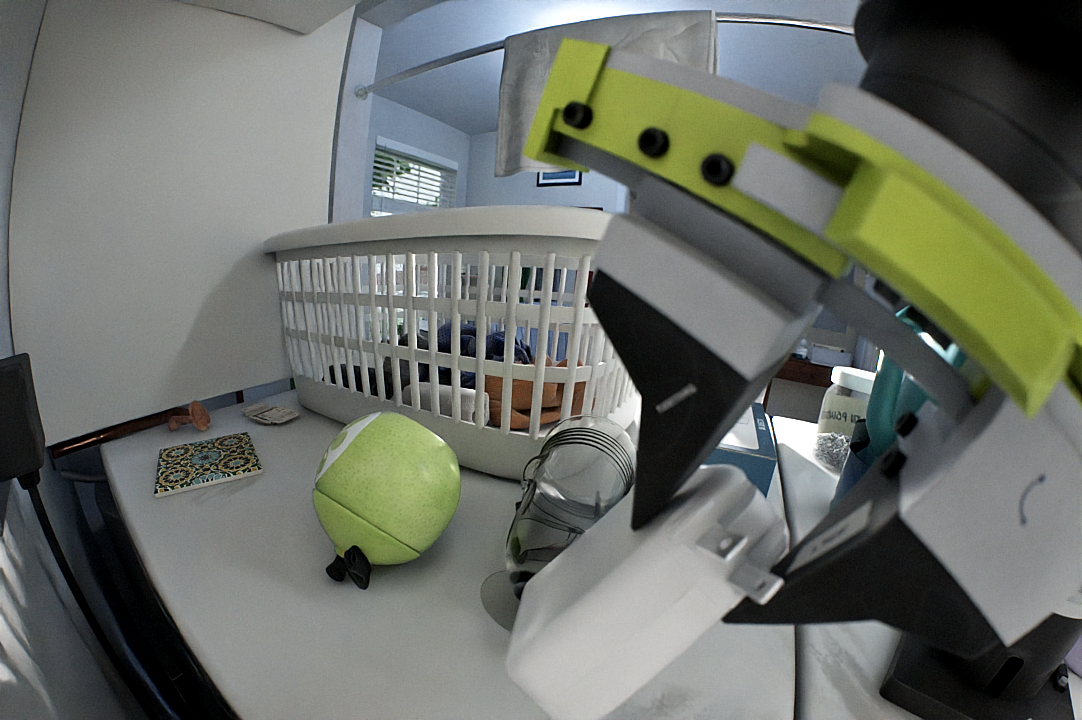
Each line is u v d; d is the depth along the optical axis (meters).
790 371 2.277
